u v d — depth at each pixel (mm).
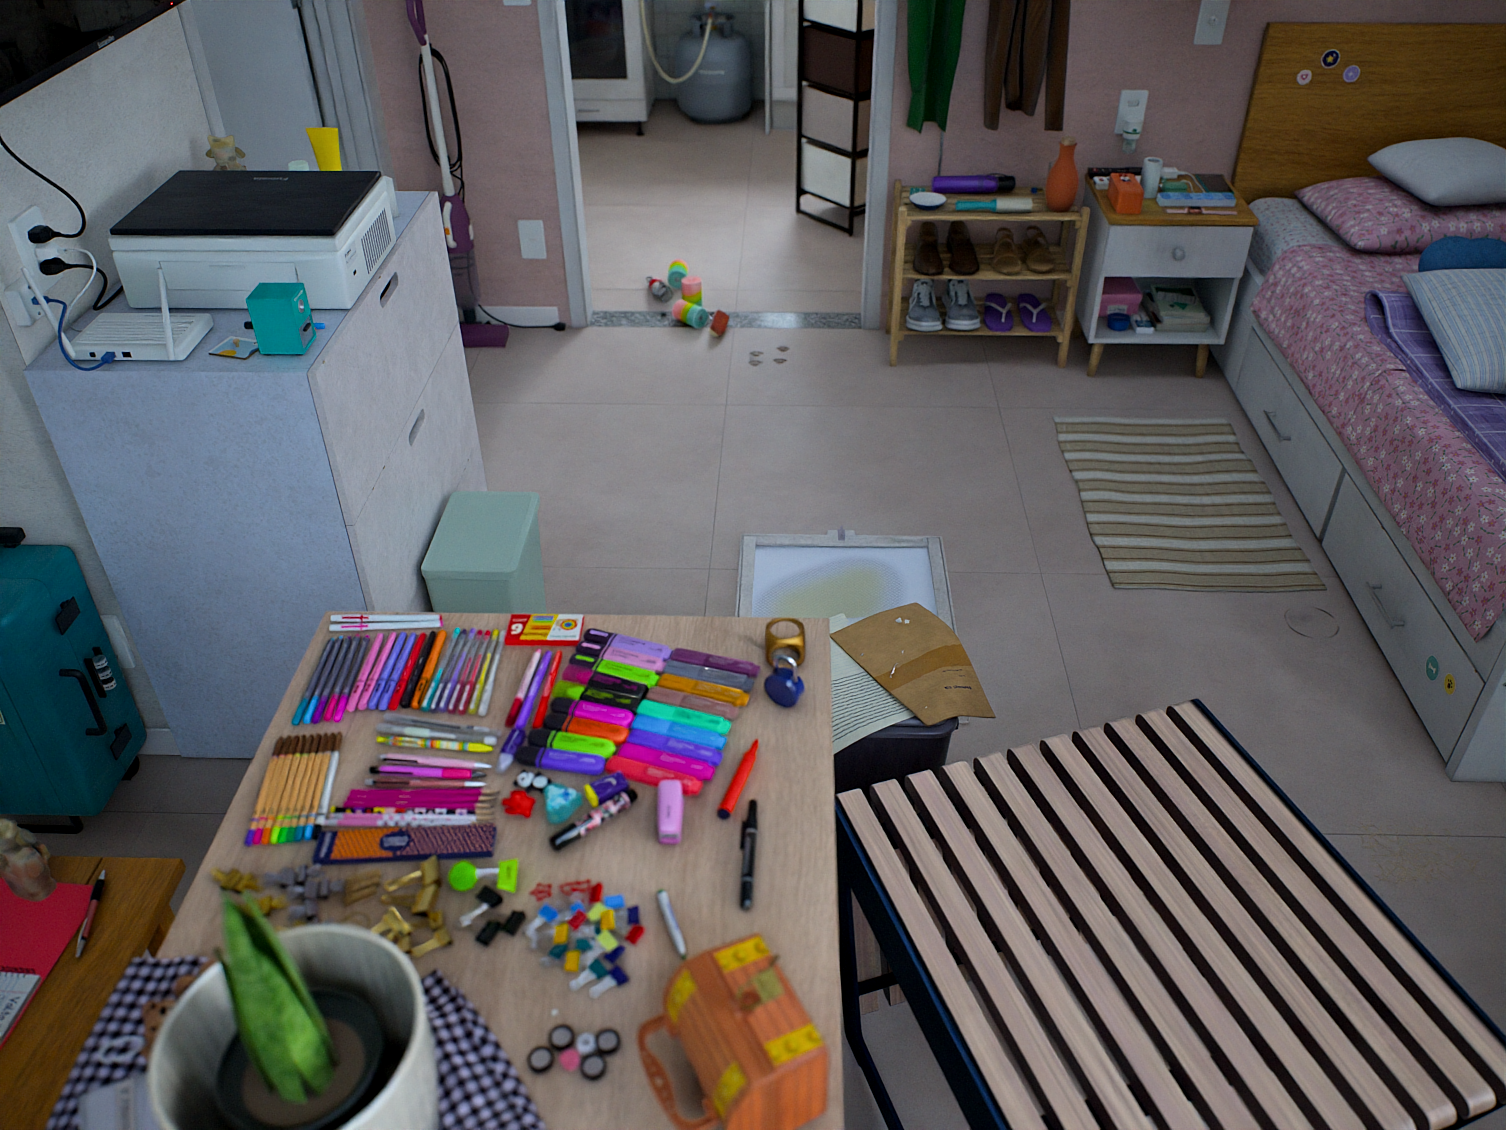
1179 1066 1448
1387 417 2696
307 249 2036
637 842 1332
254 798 1385
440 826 1337
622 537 3072
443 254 2610
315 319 2075
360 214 2131
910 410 3572
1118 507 3156
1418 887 2197
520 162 3698
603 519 3136
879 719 2127
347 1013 1024
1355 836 2292
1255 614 2816
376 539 2213
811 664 1562
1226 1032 1475
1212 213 3396
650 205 4887
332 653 1571
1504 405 2590
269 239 2029
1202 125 3574
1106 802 1769
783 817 1359
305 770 1409
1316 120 3517
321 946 1046
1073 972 1543
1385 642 2669
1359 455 2777
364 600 2201
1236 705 2576
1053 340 3925
